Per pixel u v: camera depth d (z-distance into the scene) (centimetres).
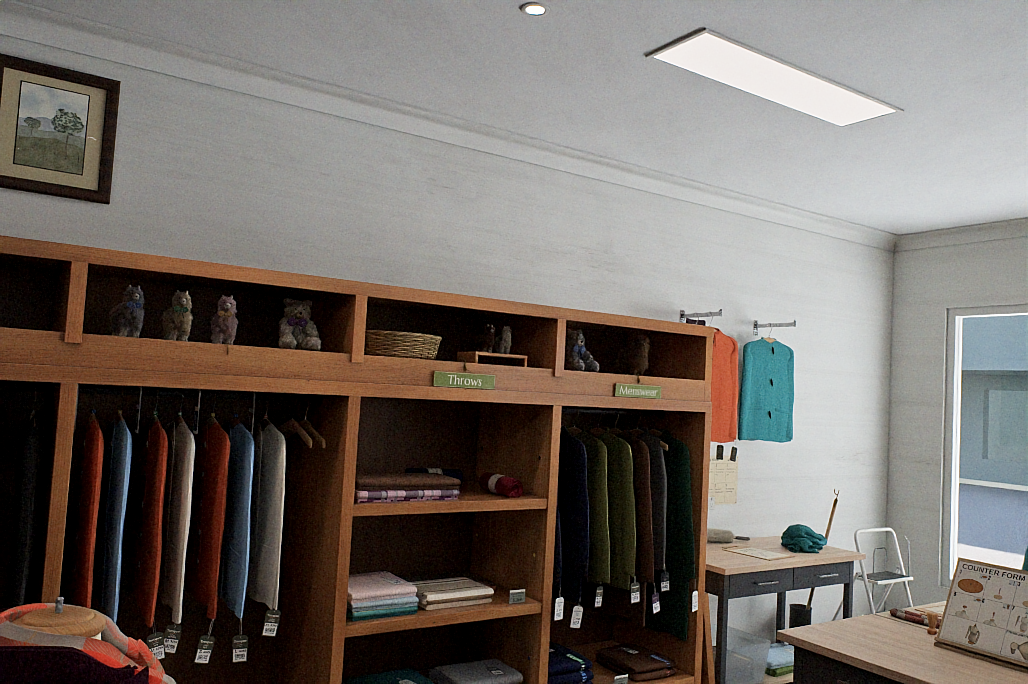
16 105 299.7
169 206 330.1
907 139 388.6
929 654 284.3
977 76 312.2
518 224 424.2
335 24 298.1
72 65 311.8
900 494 592.2
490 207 414.9
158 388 305.2
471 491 341.0
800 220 547.8
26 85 301.3
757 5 266.3
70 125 309.4
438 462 369.9
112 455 267.9
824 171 448.7
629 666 366.4
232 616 318.5
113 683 82.7
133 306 253.2
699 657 376.4
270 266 352.3
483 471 374.8
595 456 360.1
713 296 503.5
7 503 278.1
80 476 273.3
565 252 440.8
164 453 256.9
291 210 357.8
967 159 413.8
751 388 502.4
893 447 599.5
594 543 357.2
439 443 370.3
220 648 315.8
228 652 317.4
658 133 400.2
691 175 471.5
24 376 230.9
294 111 359.4
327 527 292.5
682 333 375.5
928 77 315.7
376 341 303.5
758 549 468.6
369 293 290.2
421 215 393.1
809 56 302.8
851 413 578.8
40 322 284.5
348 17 291.7
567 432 360.9
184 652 308.5
